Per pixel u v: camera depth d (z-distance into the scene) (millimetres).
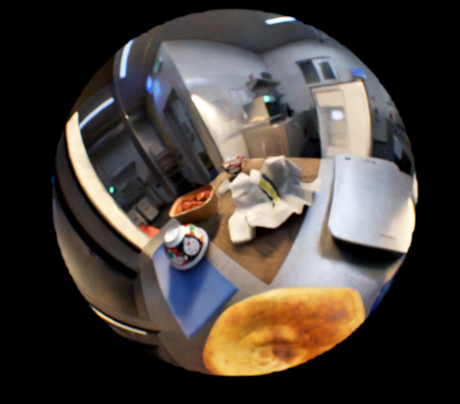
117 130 1579
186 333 81
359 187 124
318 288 80
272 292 99
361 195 113
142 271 233
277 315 75
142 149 287
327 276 99
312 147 2232
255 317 79
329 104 939
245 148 1783
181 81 897
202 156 3316
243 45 1103
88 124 641
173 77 890
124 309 386
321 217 177
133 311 482
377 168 114
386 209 64
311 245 150
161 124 2125
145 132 2606
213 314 112
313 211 197
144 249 322
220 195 401
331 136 1425
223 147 1487
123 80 622
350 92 448
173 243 187
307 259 136
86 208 167
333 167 259
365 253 80
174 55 614
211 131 1312
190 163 2464
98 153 1624
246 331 67
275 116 1428
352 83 318
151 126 2685
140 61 496
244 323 74
